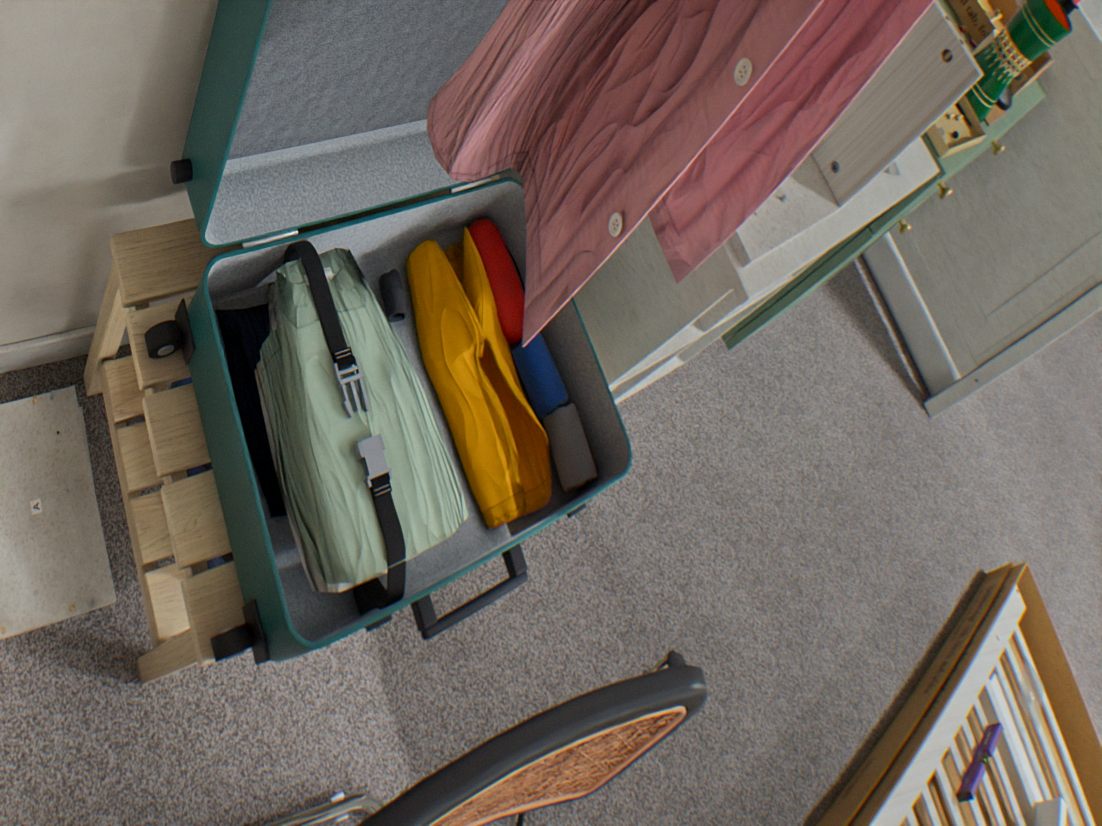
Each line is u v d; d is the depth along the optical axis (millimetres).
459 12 957
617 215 423
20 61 818
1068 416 1906
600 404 965
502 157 535
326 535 781
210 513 901
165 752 1106
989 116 1292
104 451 1339
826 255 1392
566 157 516
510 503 924
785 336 1811
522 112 518
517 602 1337
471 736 1196
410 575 882
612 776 676
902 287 1901
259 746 1136
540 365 1011
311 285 926
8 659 1129
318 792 1113
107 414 1260
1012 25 1176
